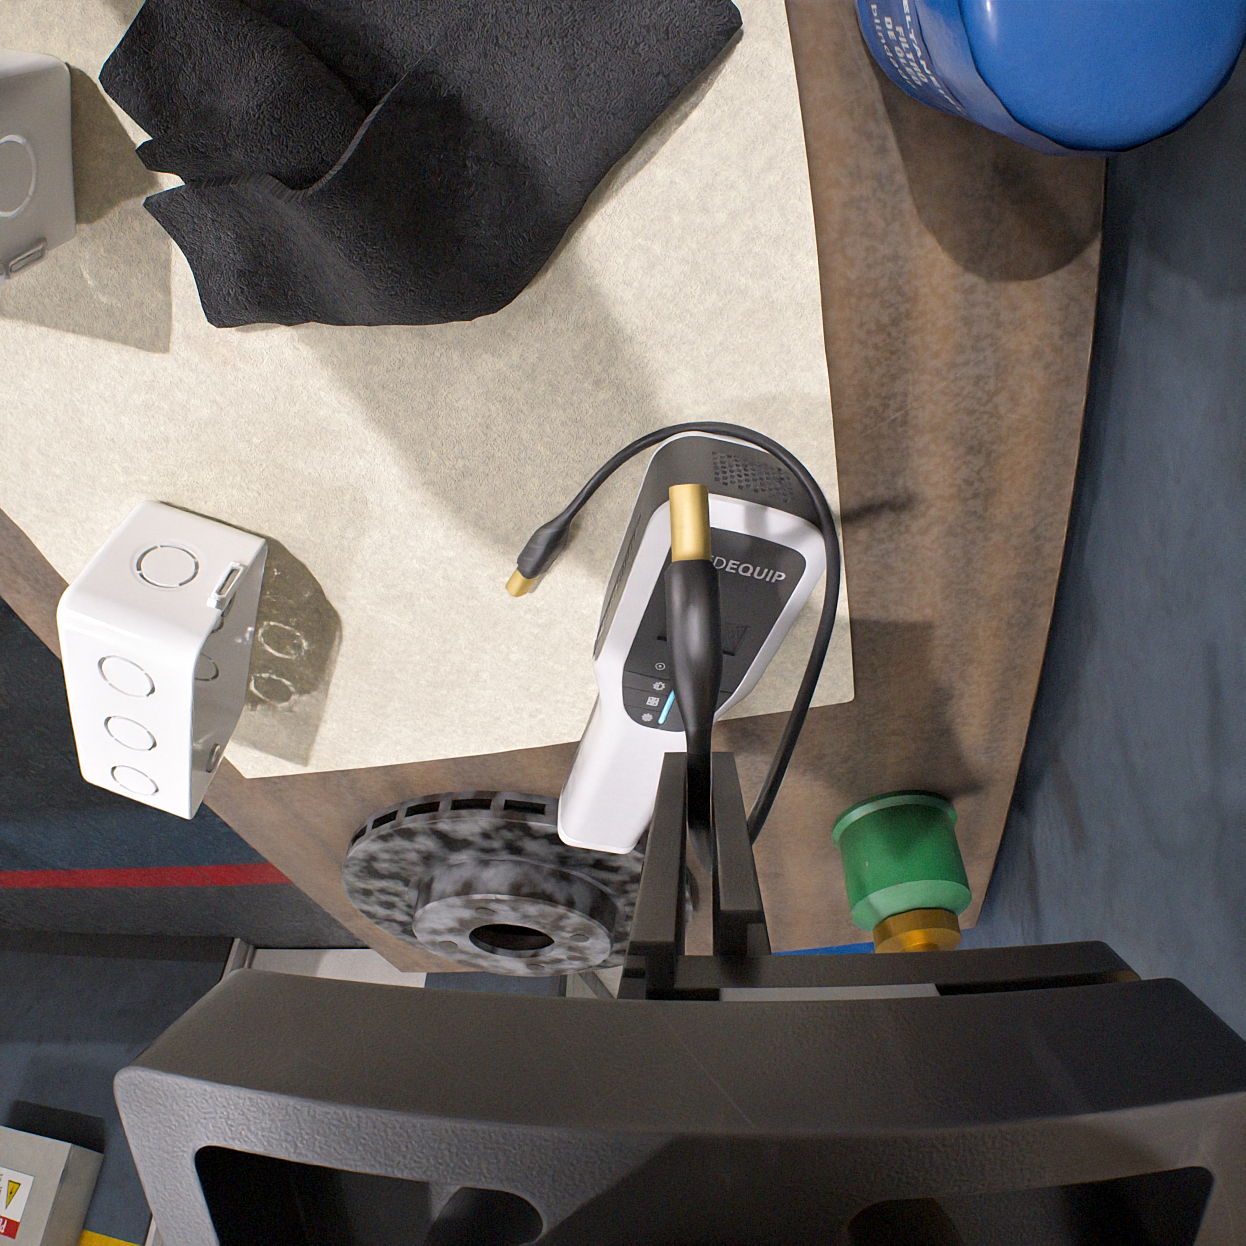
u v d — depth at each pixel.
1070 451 0.281
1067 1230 0.062
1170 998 0.060
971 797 0.457
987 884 0.545
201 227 0.214
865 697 0.391
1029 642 0.359
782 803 0.463
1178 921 0.264
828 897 0.555
